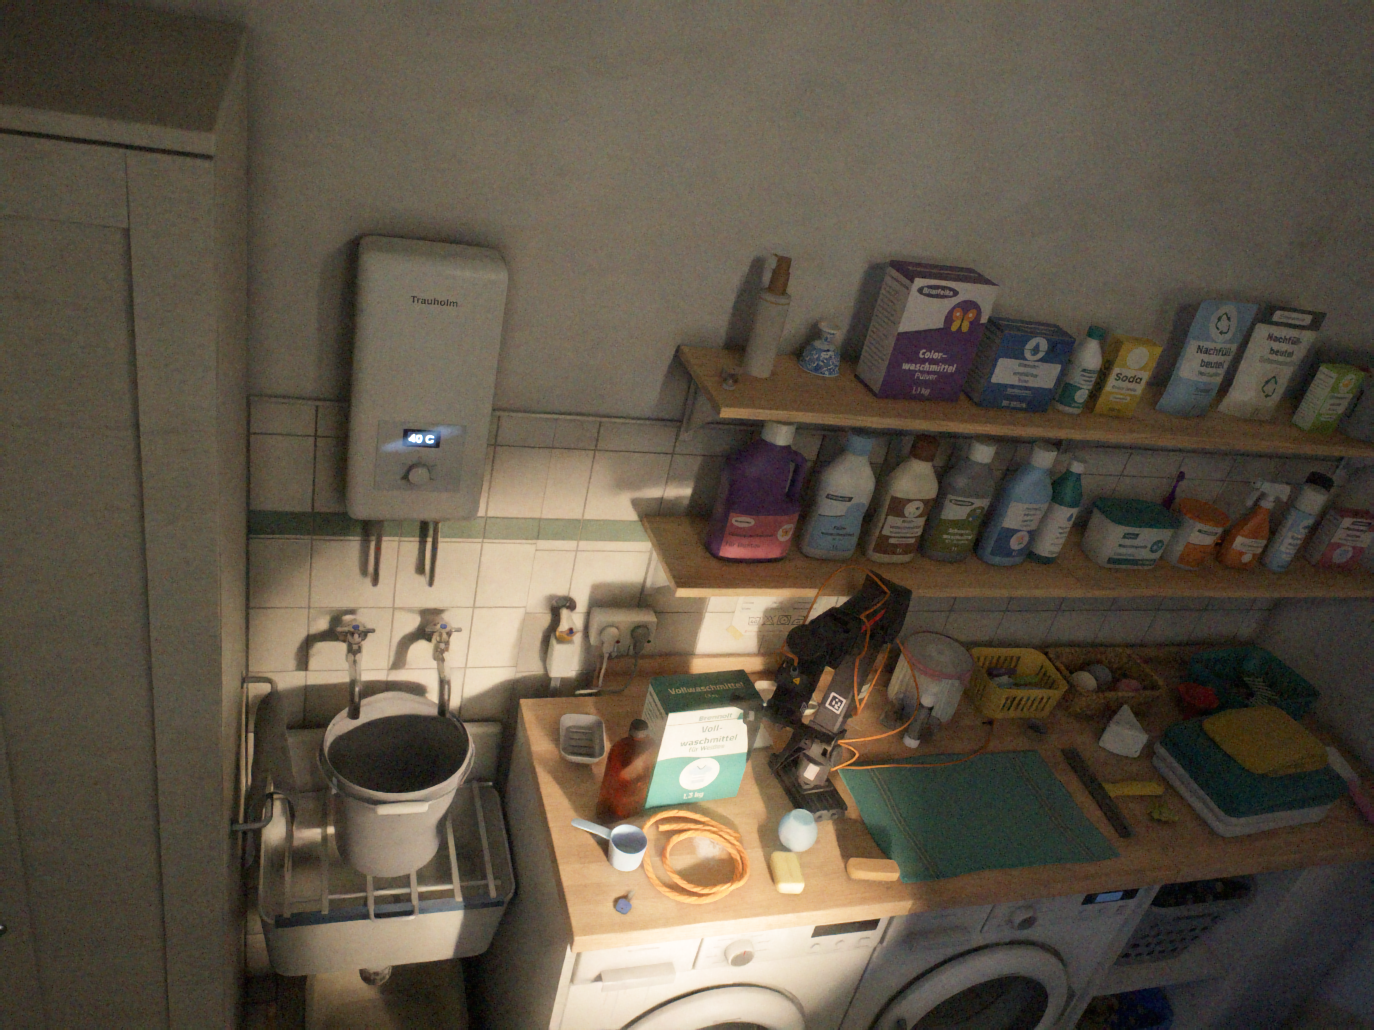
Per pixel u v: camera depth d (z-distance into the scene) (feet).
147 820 4.660
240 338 5.031
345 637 6.738
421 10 5.061
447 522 6.556
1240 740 7.447
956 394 6.434
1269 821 7.506
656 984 6.096
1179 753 7.663
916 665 7.619
